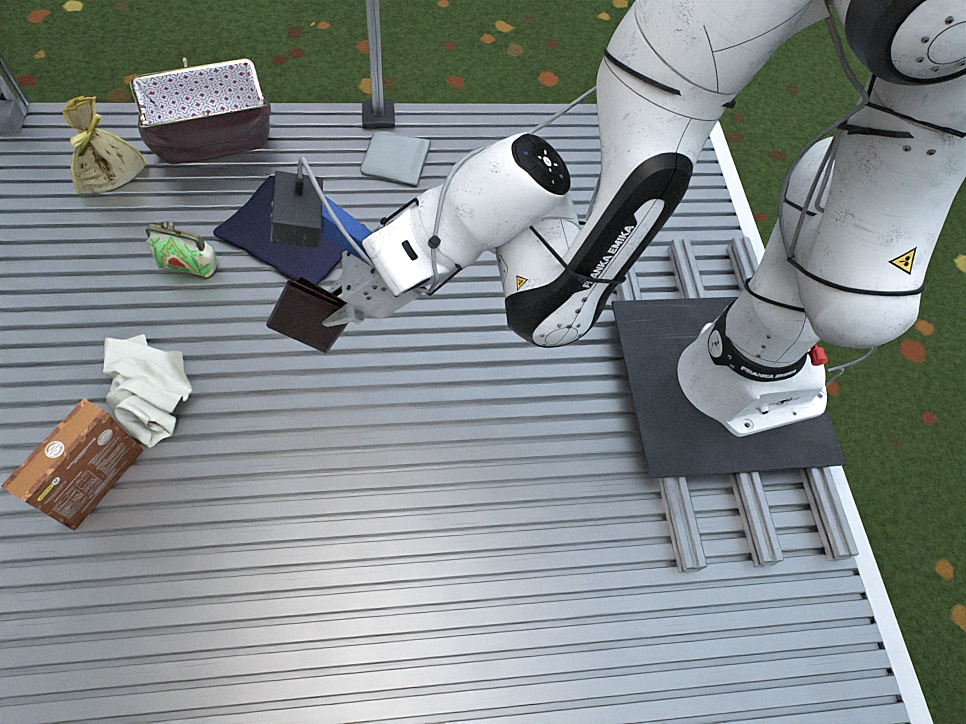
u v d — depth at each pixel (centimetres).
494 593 89.1
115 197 113.6
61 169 115.4
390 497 93.9
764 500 95.0
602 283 65.0
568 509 95.2
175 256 104.0
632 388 100.9
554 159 65.1
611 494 96.8
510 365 106.5
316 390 101.2
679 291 113.9
